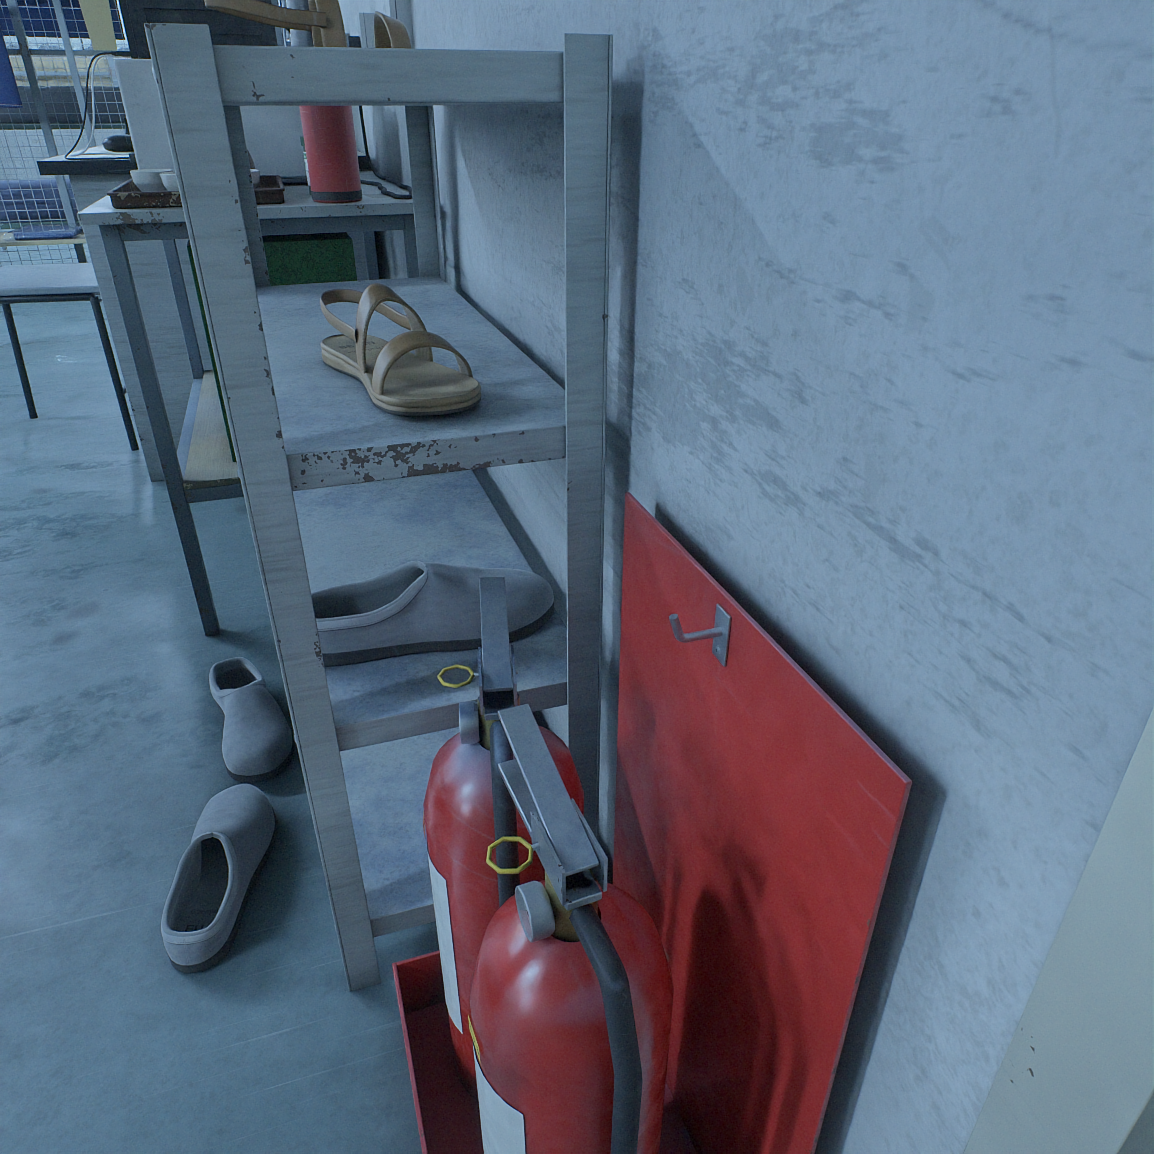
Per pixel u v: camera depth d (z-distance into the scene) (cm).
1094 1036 33.3
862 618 44.1
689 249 56.2
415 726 78.6
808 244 43.5
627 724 75.7
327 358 83.5
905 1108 47.6
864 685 44.9
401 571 87.6
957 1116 43.1
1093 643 30.8
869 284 39.5
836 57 39.2
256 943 97.7
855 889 43.6
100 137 701.9
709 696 57.4
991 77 31.2
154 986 93.0
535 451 69.3
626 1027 44.2
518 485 114.4
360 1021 89.4
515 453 68.8
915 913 43.8
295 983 93.3
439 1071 82.7
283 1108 81.6
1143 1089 31.4
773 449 50.0
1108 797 31.2
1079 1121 34.8
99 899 103.2
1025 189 30.5
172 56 49.5
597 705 84.1
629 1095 45.1
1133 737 29.8
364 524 112.7
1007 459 33.3
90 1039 87.7
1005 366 32.7
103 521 197.6
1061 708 32.7
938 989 42.9
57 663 147.1
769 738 50.0
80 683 142.0
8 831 112.9
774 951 54.0
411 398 69.6
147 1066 85.2
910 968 45.0
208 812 108.5
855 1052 51.9
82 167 181.4
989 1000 39.3
